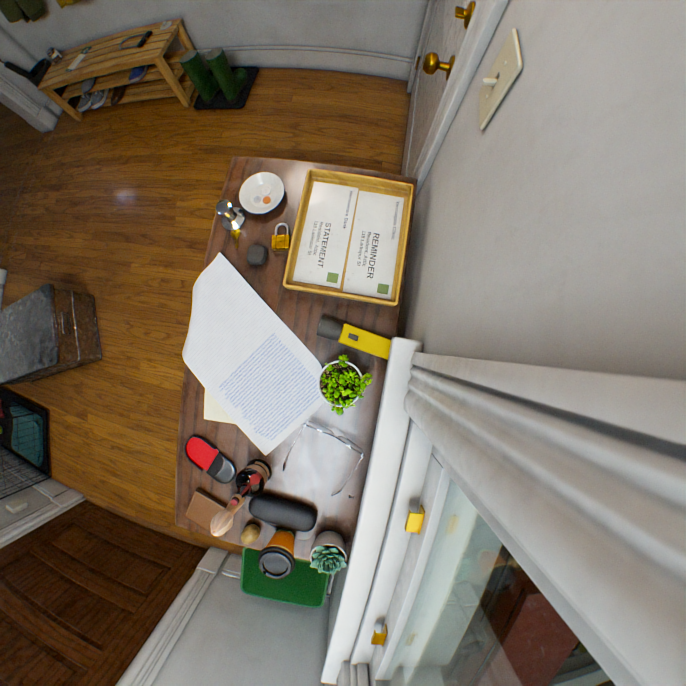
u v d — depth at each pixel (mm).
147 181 1497
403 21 1109
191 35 1235
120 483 1434
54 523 1094
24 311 1120
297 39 1308
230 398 659
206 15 1100
